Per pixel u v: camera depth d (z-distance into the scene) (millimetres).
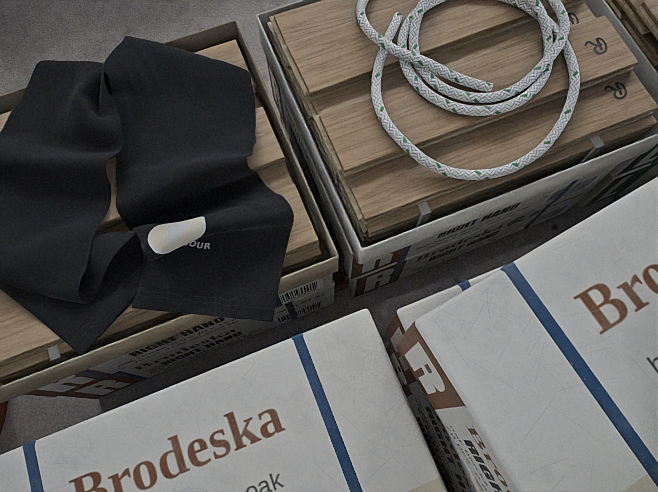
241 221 491
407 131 539
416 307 448
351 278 676
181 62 580
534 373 324
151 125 572
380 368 432
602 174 677
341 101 568
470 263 848
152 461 409
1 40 995
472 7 591
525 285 342
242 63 603
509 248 856
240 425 418
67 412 775
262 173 574
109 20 1009
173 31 1001
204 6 1020
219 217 489
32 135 568
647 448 310
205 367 795
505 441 311
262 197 535
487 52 589
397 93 554
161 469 407
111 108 548
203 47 640
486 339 331
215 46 611
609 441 311
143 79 565
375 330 442
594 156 607
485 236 753
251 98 580
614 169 723
